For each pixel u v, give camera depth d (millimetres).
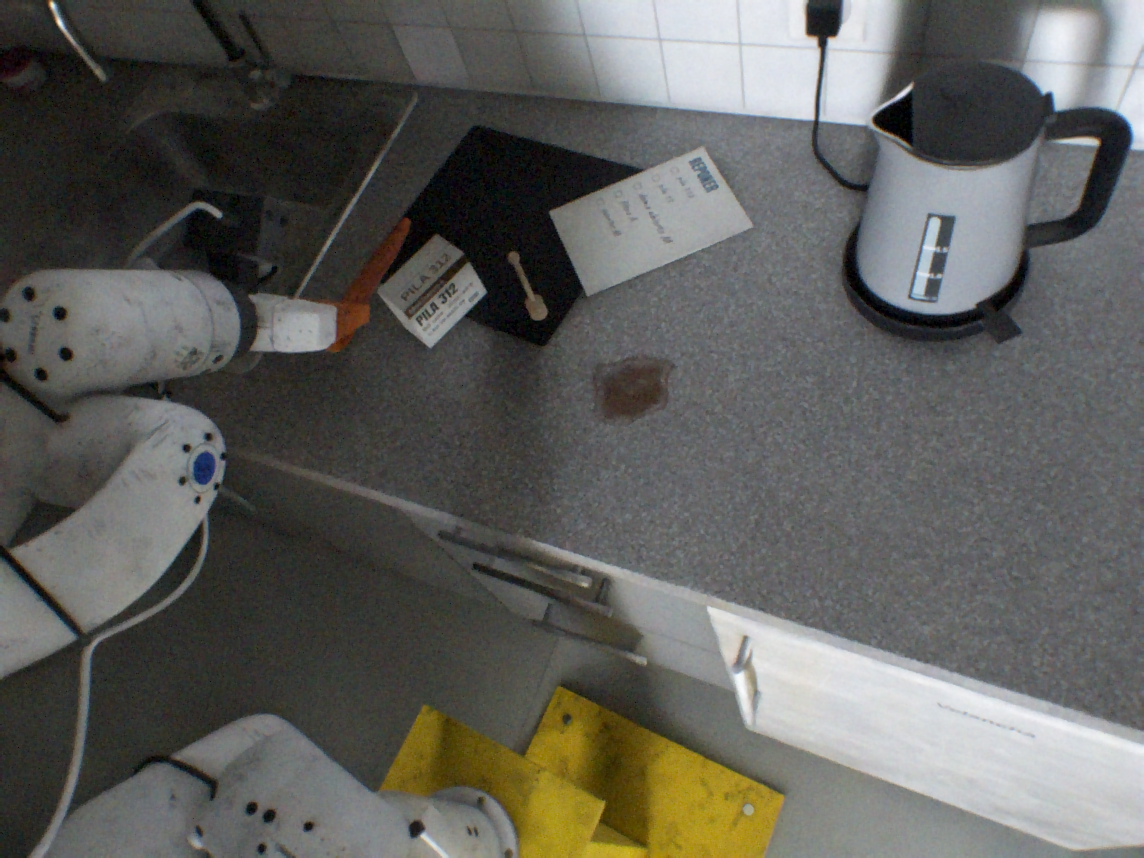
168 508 474
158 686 1880
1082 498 728
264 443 972
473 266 1024
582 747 1589
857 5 850
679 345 901
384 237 1088
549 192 1053
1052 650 677
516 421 904
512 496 862
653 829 1493
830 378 840
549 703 1644
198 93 1344
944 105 686
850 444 802
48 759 1859
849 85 949
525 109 1142
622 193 1018
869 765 1329
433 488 889
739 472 815
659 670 1636
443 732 856
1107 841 1123
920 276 774
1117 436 746
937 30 852
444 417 929
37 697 1941
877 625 718
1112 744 699
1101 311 806
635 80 1063
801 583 750
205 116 1312
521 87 1151
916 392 811
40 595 419
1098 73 829
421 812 643
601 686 1648
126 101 1387
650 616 1142
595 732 1596
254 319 613
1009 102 671
